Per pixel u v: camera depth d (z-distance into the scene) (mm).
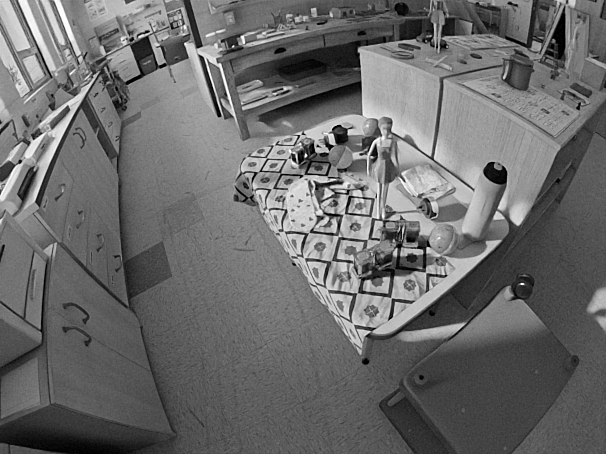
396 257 698
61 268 786
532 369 520
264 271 1477
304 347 1194
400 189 845
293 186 910
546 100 640
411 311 603
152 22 4682
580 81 796
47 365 506
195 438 953
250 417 1011
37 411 421
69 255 882
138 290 1490
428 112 886
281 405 1036
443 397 544
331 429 946
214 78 2314
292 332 1247
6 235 548
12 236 578
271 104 2247
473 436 461
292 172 960
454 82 722
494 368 555
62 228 934
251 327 1285
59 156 1091
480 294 1119
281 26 1978
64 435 551
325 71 2519
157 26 4398
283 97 2247
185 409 1043
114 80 3358
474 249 674
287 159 1012
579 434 628
